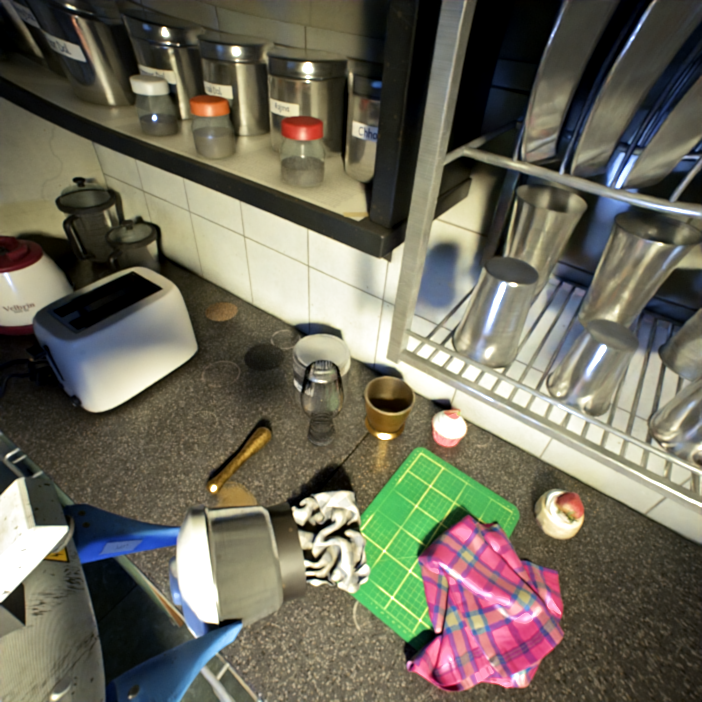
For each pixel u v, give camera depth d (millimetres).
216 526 309
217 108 571
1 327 971
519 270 429
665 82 363
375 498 753
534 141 339
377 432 847
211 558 289
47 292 978
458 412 816
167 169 638
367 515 729
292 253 953
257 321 1102
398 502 750
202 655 256
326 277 929
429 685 561
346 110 690
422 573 655
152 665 238
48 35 739
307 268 950
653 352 605
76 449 789
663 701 590
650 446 361
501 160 375
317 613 615
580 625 626
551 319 674
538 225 487
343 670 566
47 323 760
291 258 964
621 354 379
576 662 595
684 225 467
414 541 701
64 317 774
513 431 846
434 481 786
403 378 956
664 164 303
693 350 465
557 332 679
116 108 777
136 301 821
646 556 709
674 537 738
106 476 753
